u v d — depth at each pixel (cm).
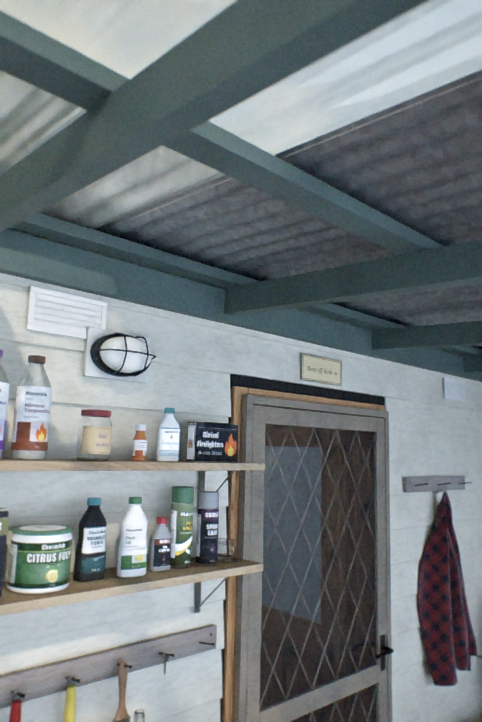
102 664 153.2
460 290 194.4
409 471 271.8
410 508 269.0
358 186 117.1
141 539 151.9
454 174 109.1
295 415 214.2
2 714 138.2
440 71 79.0
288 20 54.9
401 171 109.3
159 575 152.1
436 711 267.4
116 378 164.6
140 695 163.4
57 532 133.0
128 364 159.6
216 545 168.3
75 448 156.4
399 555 258.4
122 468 142.6
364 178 114.5
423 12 70.0
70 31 77.1
